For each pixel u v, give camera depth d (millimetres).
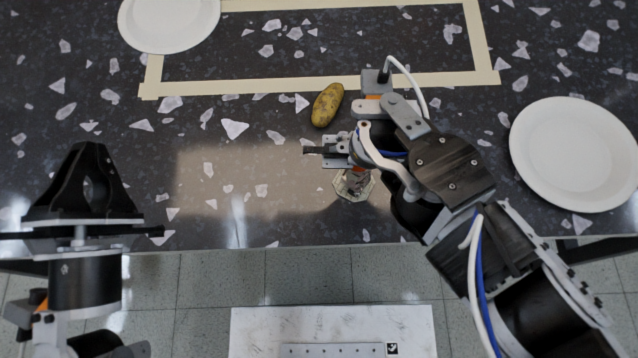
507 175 692
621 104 738
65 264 310
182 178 706
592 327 274
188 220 677
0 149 737
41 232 300
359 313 839
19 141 742
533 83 760
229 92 770
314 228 666
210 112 755
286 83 774
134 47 813
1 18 854
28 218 307
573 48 788
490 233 300
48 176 714
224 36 821
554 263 292
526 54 785
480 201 308
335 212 676
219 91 771
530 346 290
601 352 259
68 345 305
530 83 760
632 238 883
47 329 298
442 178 322
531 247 292
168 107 761
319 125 717
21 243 669
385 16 830
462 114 739
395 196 403
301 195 688
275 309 847
